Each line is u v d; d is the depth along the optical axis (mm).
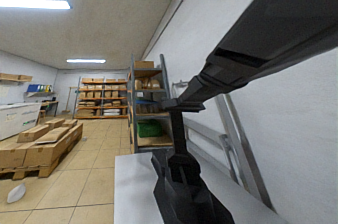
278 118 290
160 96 1232
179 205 230
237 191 292
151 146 823
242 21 57
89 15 1107
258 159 334
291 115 267
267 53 54
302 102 251
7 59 2093
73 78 3600
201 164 399
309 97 241
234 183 317
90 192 750
